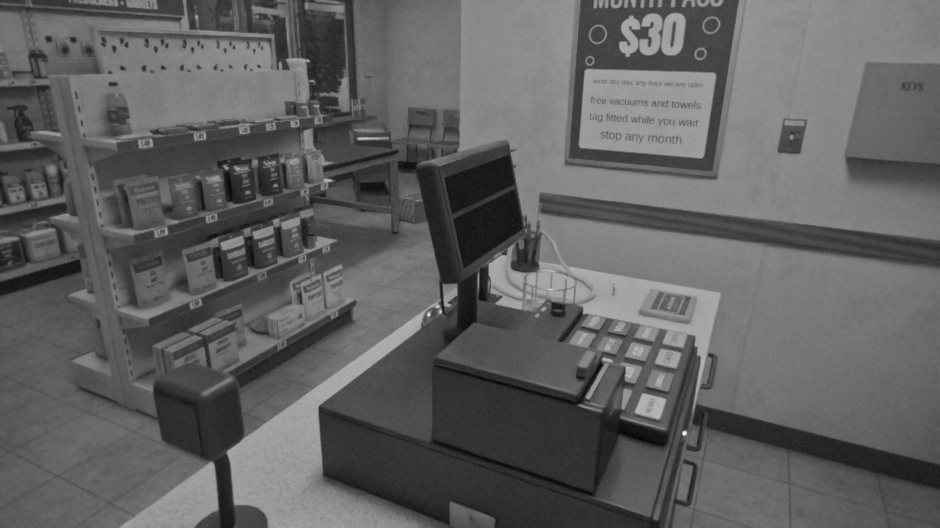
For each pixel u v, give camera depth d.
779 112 2.071
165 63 4.316
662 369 0.835
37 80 3.763
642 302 1.401
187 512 0.741
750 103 2.102
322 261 4.440
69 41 4.147
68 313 3.496
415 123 7.636
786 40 2.000
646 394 0.765
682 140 2.225
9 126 3.902
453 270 0.796
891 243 2.022
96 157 2.190
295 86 3.125
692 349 0.903
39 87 4.016
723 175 2.211
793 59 2.007
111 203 2.331
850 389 2.234
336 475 0.797
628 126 2.297
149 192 2.285
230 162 2.632
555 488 0.639
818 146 2.049
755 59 2.056
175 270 2.646
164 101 2.464
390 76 7.720
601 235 2.492
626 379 0.799
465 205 0.825
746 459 2.336
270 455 0.848
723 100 2.124
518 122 2.508
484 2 2.421
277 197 2.846
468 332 0.729
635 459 0.681
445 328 0.976
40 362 2.950
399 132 7.909
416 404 0.780
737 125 2.141
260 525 0.711
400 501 0.755
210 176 2.542
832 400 2.274
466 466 0.687
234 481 0.796
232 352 2.667
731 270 2.299
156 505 0.751
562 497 0.638
